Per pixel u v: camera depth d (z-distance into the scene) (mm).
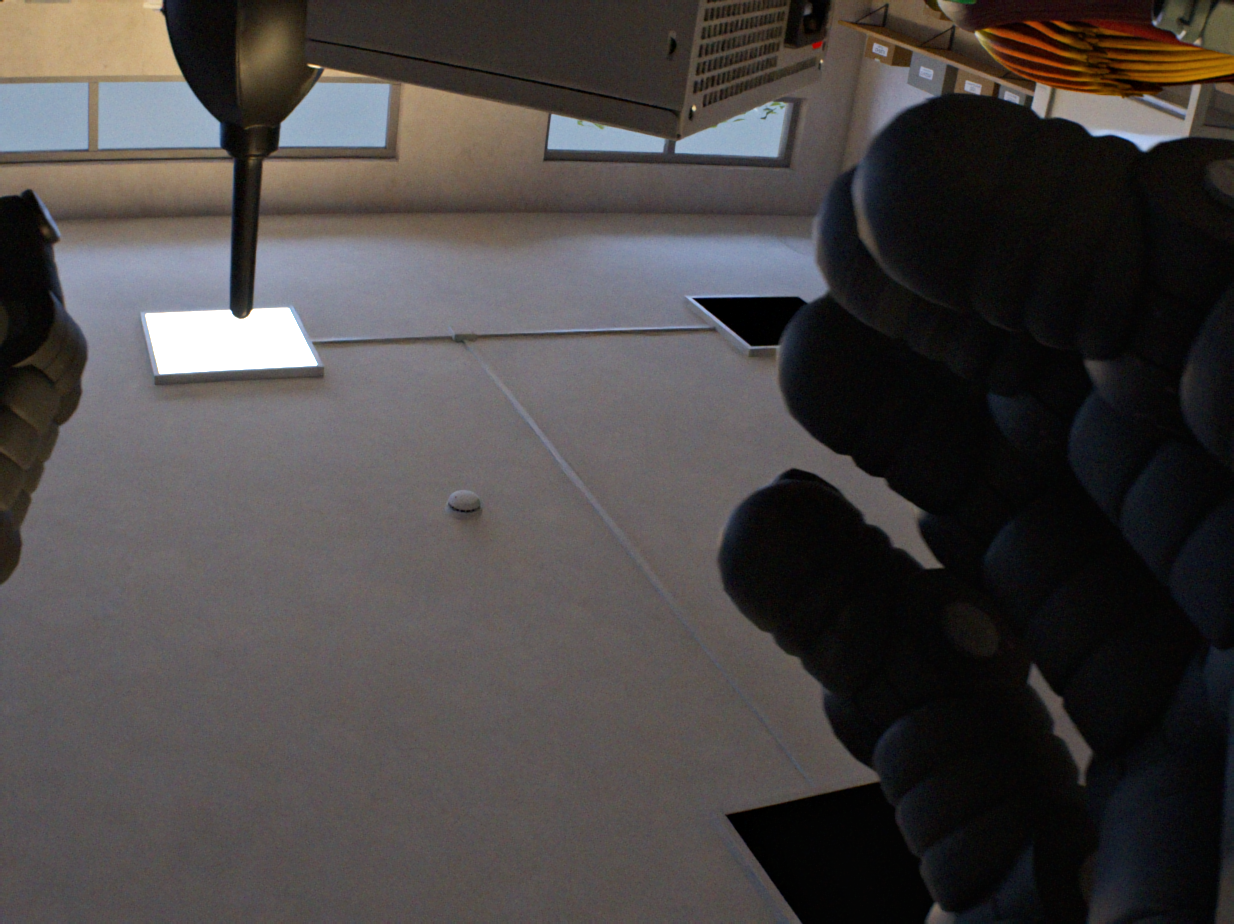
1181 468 80
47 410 184
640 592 3609
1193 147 68
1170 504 81
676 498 4130
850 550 117
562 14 285
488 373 4787
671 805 2840
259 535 3596
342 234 6031
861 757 119
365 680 3087
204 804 2624
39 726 2746
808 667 119
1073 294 68
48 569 3289
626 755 2975
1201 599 80
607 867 2641
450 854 2611
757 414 4800
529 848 2660
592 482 4150
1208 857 79
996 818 105
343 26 307
